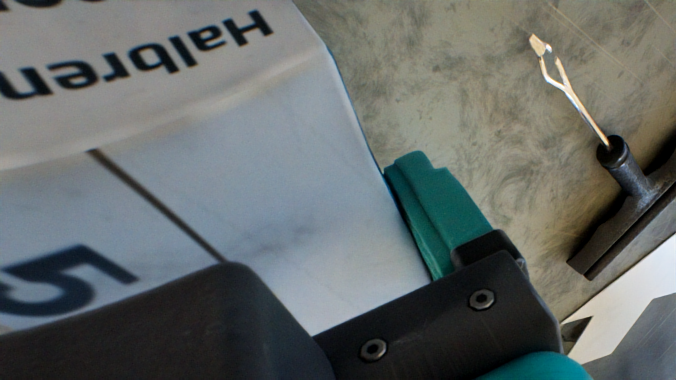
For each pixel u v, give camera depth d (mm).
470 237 93
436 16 141
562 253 271
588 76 188
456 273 78
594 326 373
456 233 94
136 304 52
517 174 205
